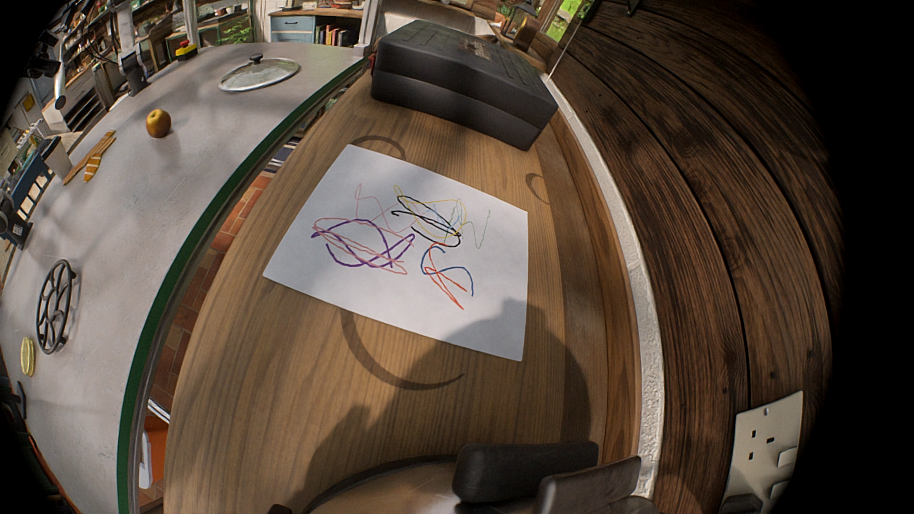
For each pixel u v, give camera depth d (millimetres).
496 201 334
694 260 171
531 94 320
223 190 293
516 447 93
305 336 201
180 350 790
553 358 246
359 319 220
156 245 222
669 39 143
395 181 304
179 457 111
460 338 232
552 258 314
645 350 219
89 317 139
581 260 331
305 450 157
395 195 293
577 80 458
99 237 185
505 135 403
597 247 341
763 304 64
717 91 95
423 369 213
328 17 1315
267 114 376
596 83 382
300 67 491
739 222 104
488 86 329
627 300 257
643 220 267
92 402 95
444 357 222
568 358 251
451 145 371
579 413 221
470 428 195
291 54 532
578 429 211
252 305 199
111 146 252
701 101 131
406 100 381
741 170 92
